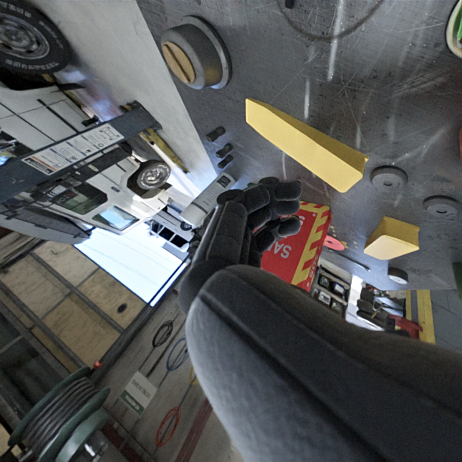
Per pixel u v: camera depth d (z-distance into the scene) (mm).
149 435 2839
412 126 212
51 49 1955
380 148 254
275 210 121
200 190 4419
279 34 205
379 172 272
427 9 142
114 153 2203
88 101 3334
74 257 4095
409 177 268
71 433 2106
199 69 234
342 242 571
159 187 4245
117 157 2229
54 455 2000
